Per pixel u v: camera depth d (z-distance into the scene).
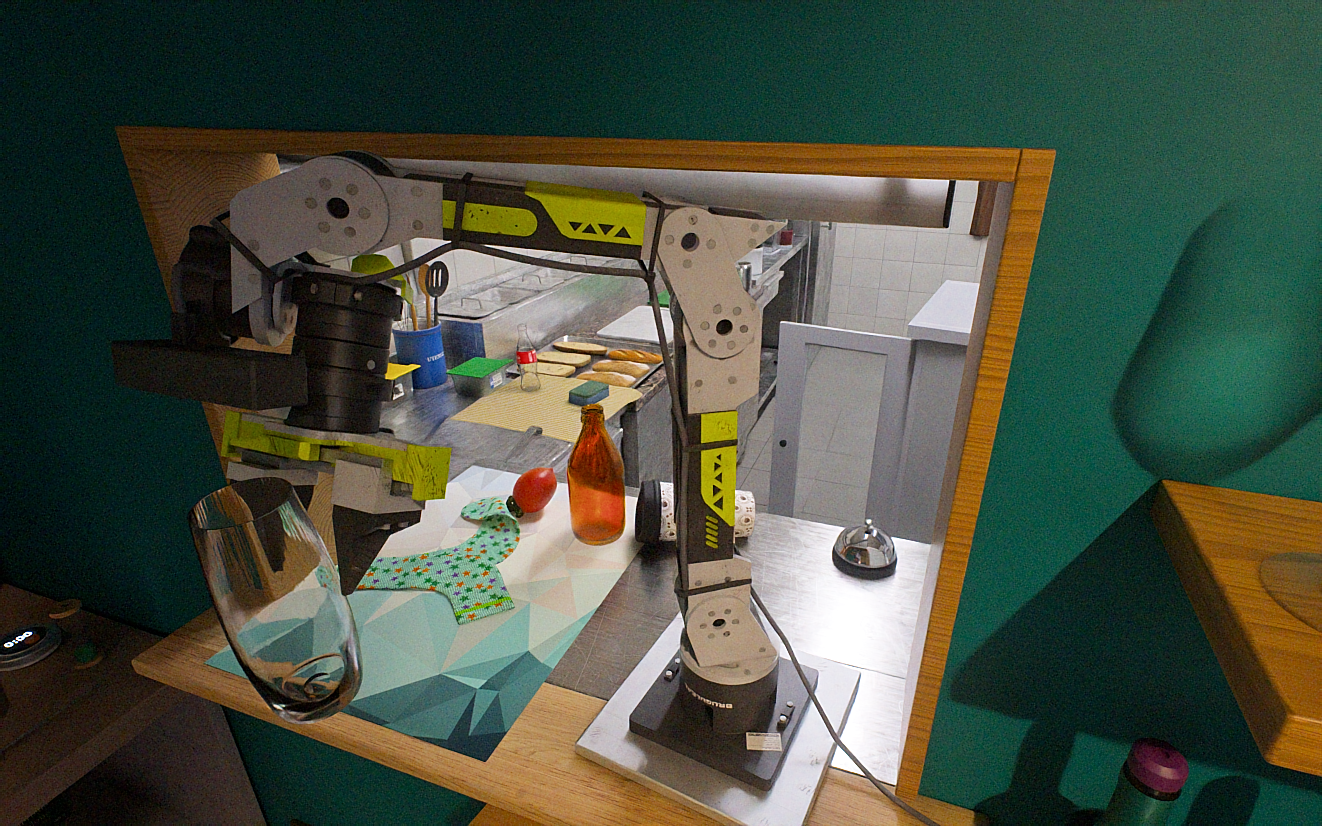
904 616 0.814
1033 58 0.371
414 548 0.929
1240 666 0.303
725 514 0.539
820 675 0.711
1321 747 0.264
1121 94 0.364
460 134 0.497
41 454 0.881
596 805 0.591
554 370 1.953
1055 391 0.434
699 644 0.590
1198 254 0.381
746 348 0.489
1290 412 0.395
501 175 0.725
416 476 0.407
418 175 0.442
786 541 0.952
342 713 0.678
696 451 0.512
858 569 0.875
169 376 0.367
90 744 0.792
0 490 0.956
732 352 0.483
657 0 0.423
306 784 0.994
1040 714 0.531
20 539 0.994
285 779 1.010
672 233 0.441
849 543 0.885
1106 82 0.364
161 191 0.630
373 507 0.407
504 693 0.702
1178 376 0.408
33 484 0.918
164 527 0.850
